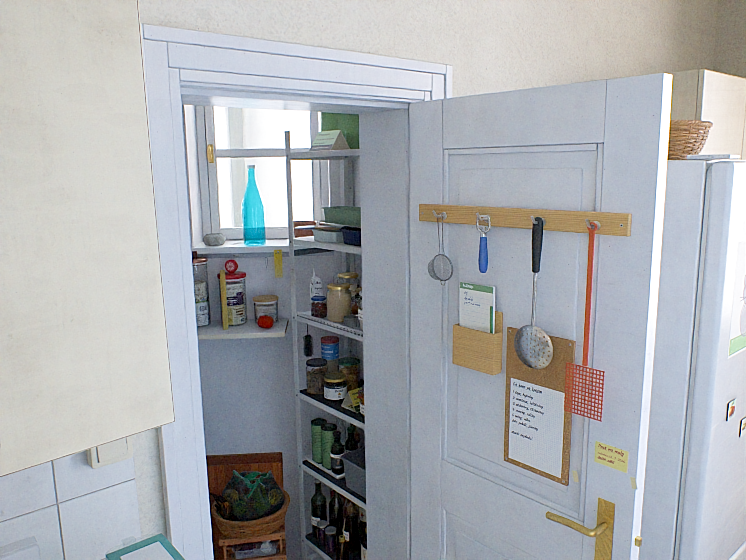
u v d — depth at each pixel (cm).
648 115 117.4
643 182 119.9
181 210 126.1
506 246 146.9
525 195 141.0
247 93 138.6
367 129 182.8
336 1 145.4
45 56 77.4
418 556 185.0
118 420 89.8
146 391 92.3
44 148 78.7
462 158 154.0
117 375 88.9
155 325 92.1
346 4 147.4
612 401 131.0
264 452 273.3
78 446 86.2
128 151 86.2
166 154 122.1
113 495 125.0
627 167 121.8
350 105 158.5
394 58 155.8
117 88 84.1
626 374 127.8
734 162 142.6
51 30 77.5
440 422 170.5
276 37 136.5
